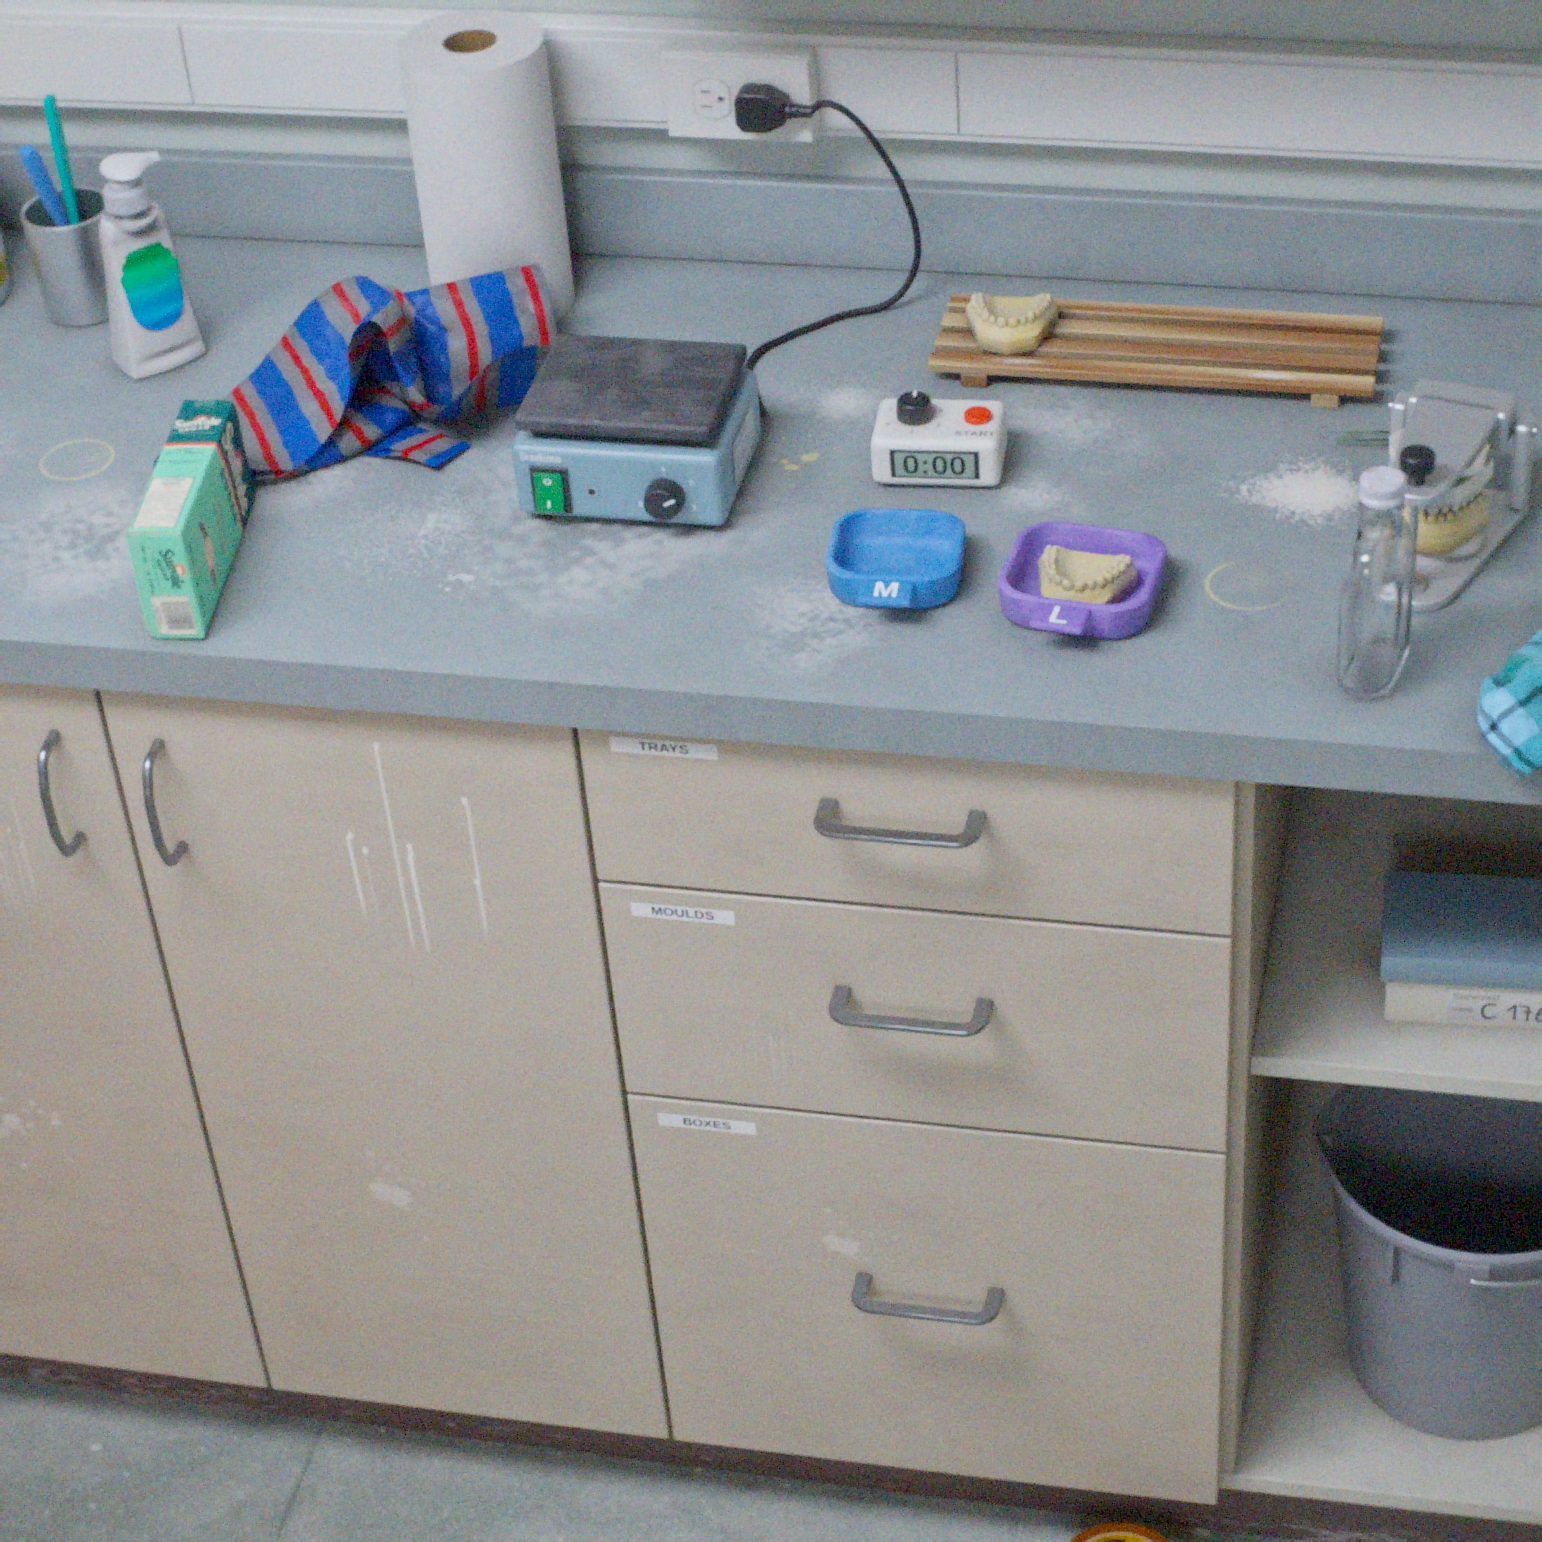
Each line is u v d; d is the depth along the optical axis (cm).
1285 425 242.8
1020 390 248.7
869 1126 245.6
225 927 246.4
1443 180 251.2
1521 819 258.7
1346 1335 276.1
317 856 239.8
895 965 234.9
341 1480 285.2
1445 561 226.5
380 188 268.8
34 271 272.8
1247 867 225.2
